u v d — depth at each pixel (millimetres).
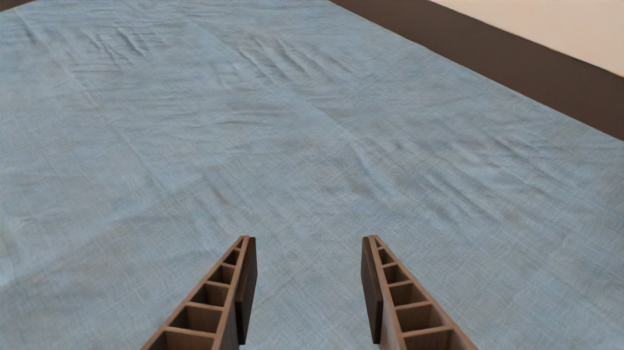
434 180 418
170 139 485
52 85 573
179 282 363
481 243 368
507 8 573
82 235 397
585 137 444
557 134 450
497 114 477
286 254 374
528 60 542
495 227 377
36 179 457
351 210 401
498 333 317
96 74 583
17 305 355
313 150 458
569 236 368
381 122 481
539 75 520
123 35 651
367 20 633
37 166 470
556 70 524
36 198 438
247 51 595
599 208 385
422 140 457
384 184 420
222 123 498
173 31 649
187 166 455
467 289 341
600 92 492
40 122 521
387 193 412
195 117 509
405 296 119
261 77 551
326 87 531
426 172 426
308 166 443
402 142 457
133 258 382
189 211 413
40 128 514
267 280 358
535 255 357
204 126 497
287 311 339
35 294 361
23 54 631
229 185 433
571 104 481
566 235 369
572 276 342
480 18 612
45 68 602
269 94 529
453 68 540
